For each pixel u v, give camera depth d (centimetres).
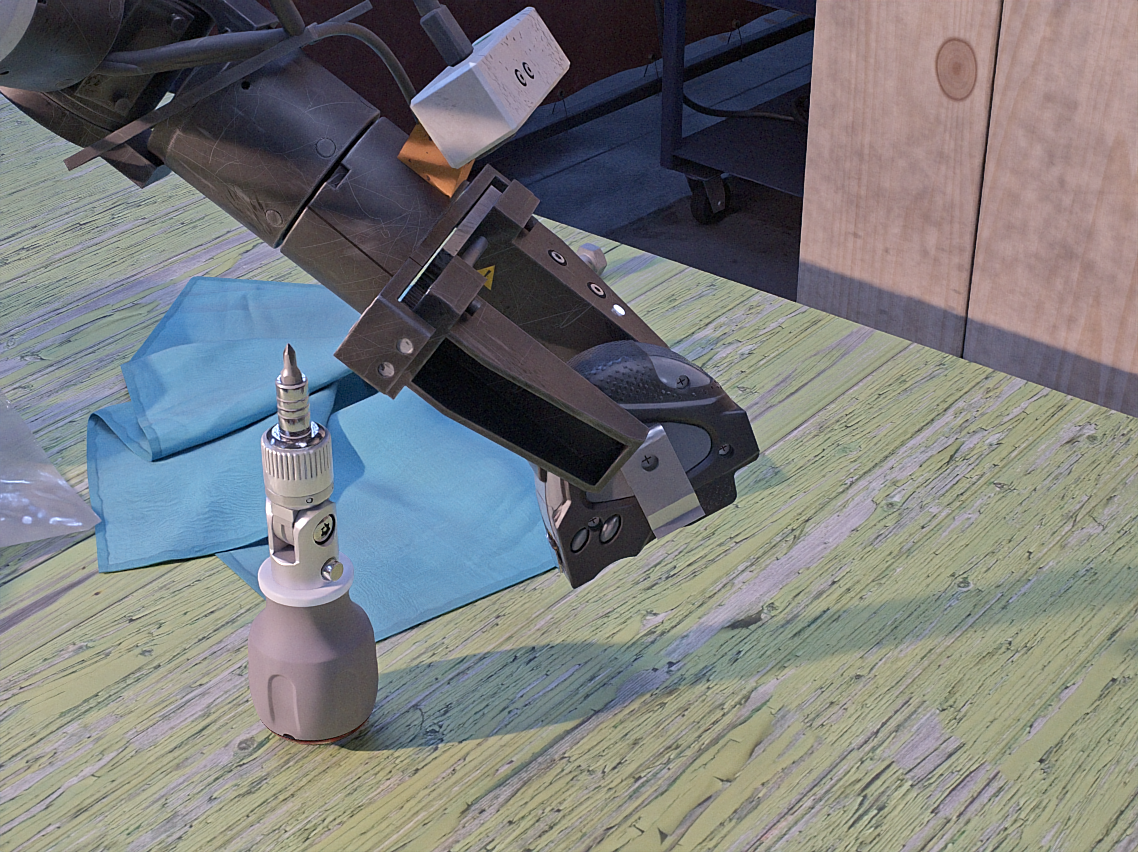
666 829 69.4
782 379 97.9
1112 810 70.3
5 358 99.5
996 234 115.4
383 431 90.3
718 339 101.6
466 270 62.0
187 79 61.8
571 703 75.6
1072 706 75.5
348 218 62.6
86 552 84.4
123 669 77.3
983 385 97.5
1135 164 107.1
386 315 58.4
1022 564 83.9
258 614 72.7
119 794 70.9
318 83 63.2
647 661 77.9
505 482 87.7
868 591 82.1
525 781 71.6
